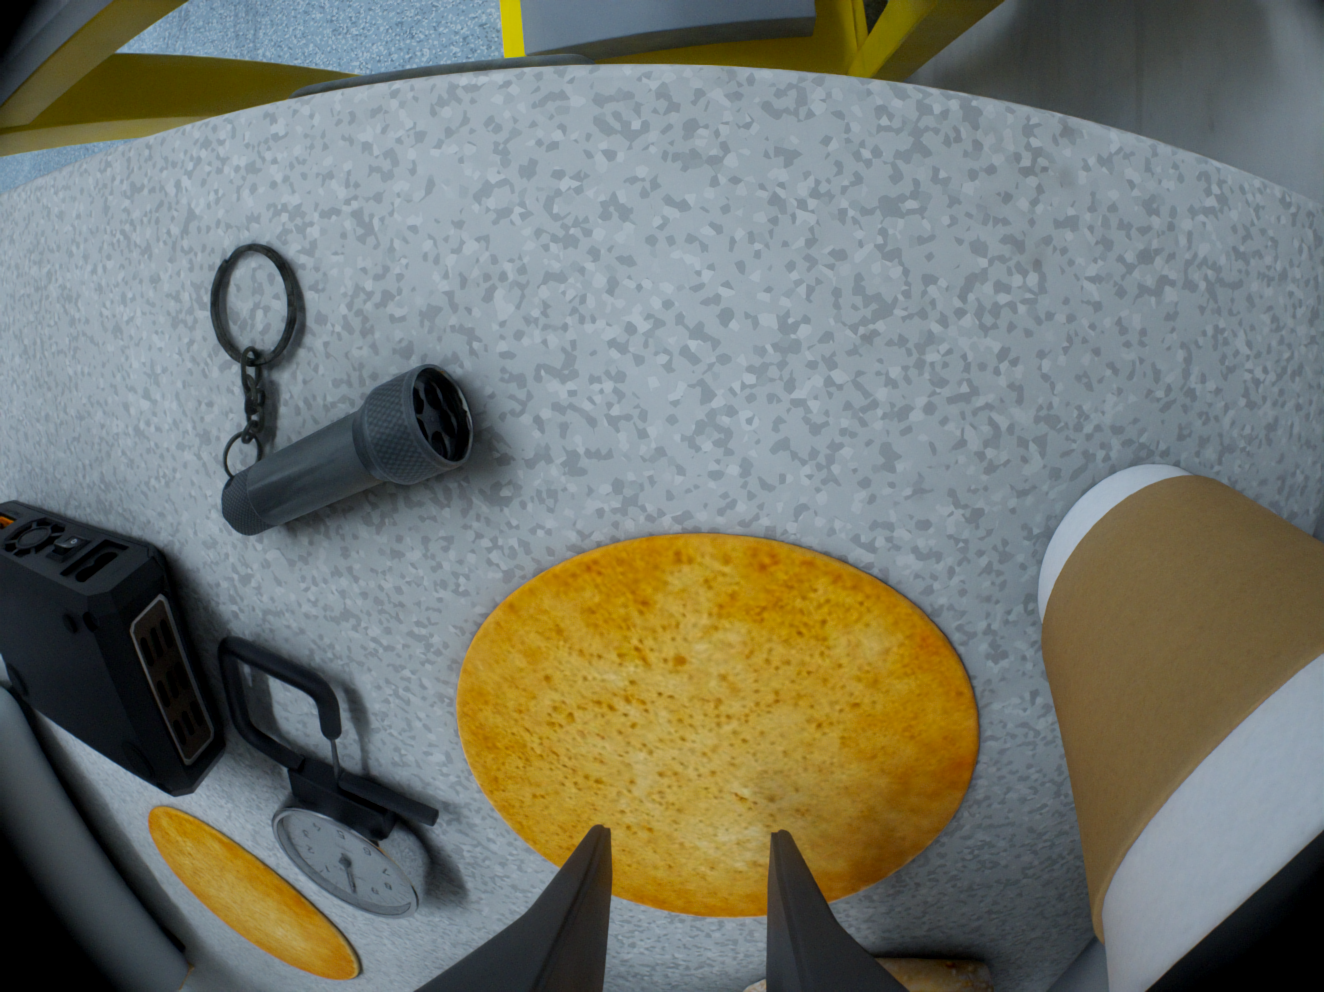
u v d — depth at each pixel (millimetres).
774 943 89
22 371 148
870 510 128
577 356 125
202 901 242
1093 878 65
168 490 150
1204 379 110
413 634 151
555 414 129
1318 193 118
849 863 156
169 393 140
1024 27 347
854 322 117
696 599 135
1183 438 115
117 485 154
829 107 106
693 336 121
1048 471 121
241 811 197
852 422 123
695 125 109
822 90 105
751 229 114
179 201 124
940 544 128
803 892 87
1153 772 60
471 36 928
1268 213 97
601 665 143
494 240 120
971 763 141
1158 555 84
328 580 150
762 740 145
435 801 172
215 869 219
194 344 135
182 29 945
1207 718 56
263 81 310
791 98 106
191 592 161
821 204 111
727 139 110
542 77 109
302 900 210
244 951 265
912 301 115
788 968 75
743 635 136
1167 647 70
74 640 130
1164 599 77
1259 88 136
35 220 130
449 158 116
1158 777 58
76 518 162
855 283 115
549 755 154
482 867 180
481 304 124
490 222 119
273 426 139
